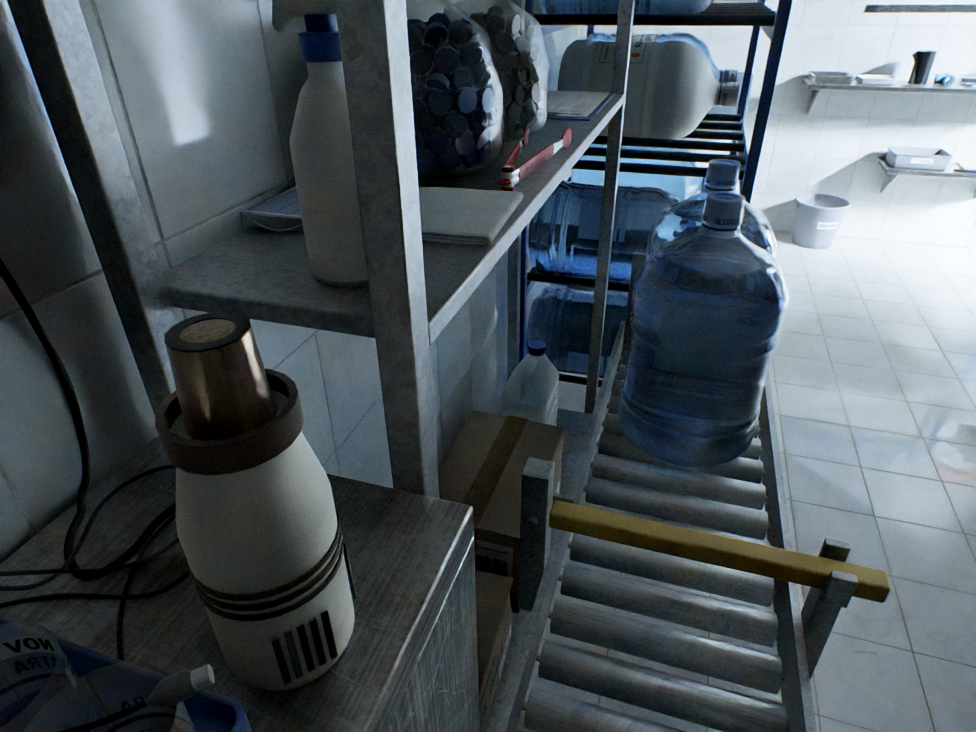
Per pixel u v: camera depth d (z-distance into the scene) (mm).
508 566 1198
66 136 445
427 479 515
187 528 307
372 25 340
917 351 2399
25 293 466
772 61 1309
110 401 553
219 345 271
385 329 442
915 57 2864
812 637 854
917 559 1545
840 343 2459
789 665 858
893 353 2388
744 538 1045
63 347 502
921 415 2050
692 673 1300
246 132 668
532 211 725
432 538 471
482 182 795
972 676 1286
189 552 312
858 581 791
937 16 2877
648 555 1014
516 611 1262
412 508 498
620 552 1023
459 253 588
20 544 492
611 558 1024
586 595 972
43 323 483
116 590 434
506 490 1259
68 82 422
